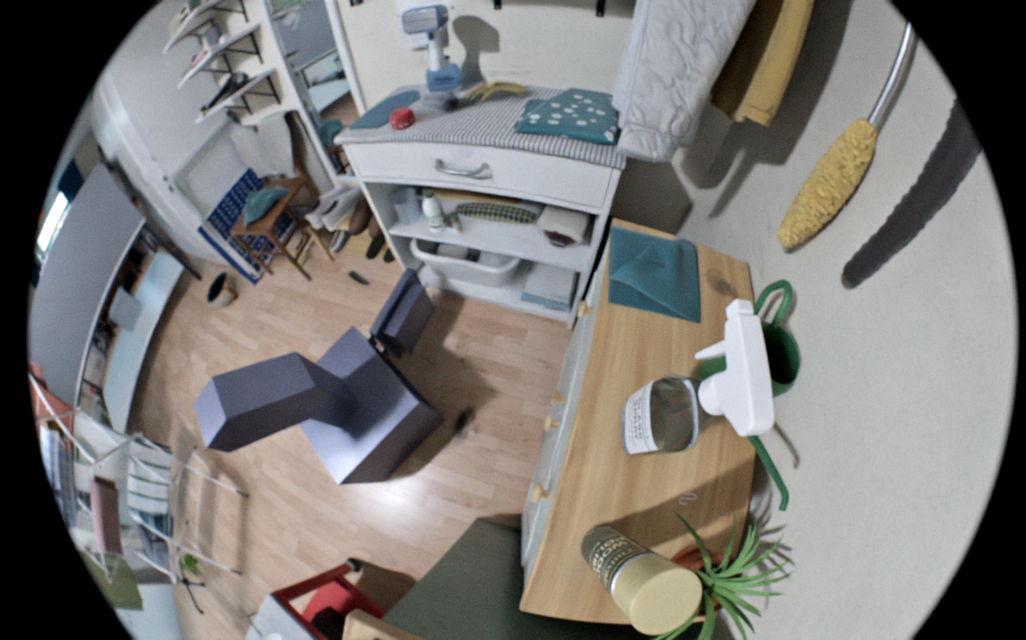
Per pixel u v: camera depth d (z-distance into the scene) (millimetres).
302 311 1378
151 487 571
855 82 135
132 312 1040
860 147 153
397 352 1194
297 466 1051
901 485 96
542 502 499
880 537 93
